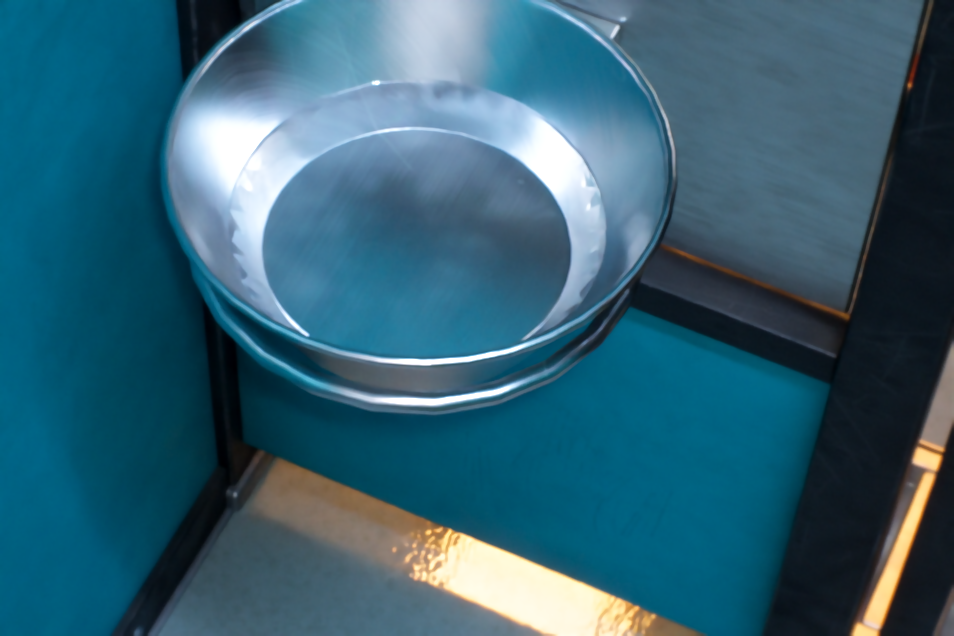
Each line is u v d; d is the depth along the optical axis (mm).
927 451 1303
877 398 956
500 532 1190
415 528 1263
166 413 1137
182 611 1228
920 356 924
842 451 993
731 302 976
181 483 1196
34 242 921
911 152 842
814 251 947
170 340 1105
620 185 842
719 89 902
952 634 1344
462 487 1174
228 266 818
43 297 949
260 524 1261
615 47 846
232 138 850
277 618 1228
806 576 1075
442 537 1260
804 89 881
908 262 886
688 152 937
